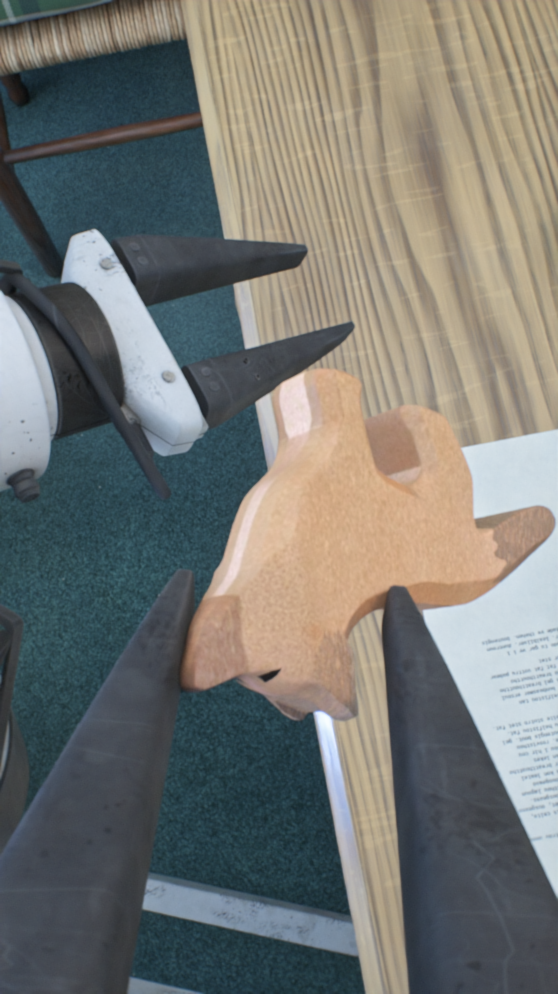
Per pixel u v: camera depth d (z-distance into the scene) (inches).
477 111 24.85
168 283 14.86
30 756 48.79
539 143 24.46
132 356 13.28
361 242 24.04
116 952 4.48
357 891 20.06
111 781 5.23
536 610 21.22
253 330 23.71
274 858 46.64
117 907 4.60
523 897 4.72
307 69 25.57
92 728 5.60
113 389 13.02
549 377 22.71
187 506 51.87
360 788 20.46
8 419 11.51
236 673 6.43
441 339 23.17
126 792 5.18
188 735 48.54
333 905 45.88
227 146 25.08
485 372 22.86
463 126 24.76
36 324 12.24
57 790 5.15
